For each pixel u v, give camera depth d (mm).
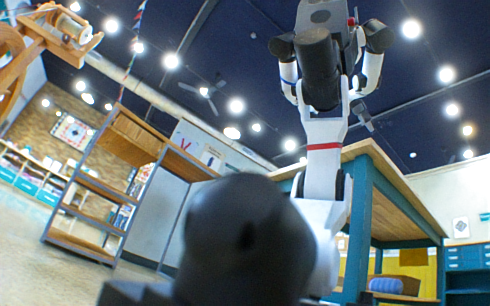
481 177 2781
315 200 692
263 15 3563
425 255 1877
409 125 5072
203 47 4471
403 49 3511
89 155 7237
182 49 4515
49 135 6304
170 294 208
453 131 4781
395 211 1447
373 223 1746
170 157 1803
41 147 6039
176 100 5321
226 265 194
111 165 7747
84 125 7266
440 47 3223
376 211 1513
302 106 776
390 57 3732
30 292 334
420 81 3958
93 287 628
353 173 989
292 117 5898
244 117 6335
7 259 408
